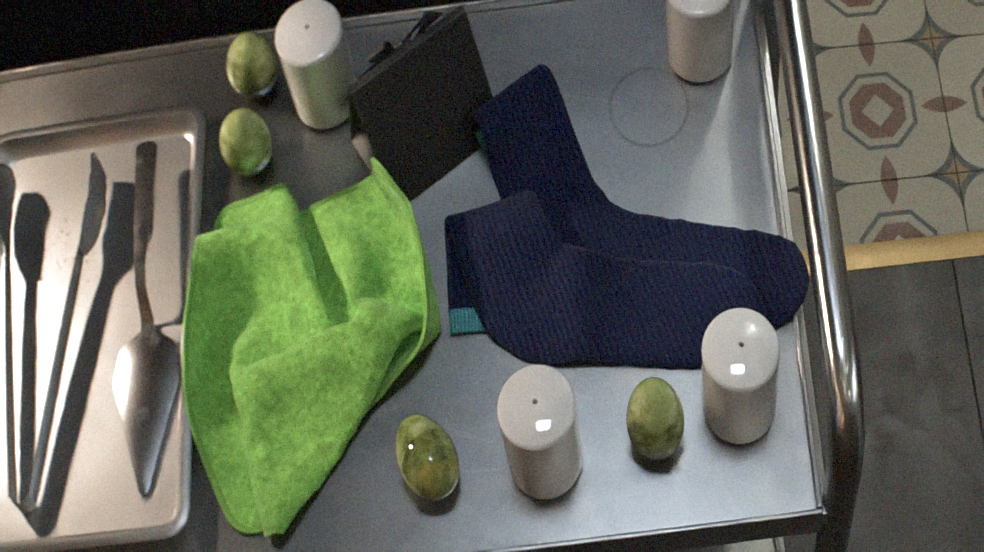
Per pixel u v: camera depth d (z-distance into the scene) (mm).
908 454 2030
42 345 1110
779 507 1079
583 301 1117
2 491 1065
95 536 1039
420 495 1051
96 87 1202
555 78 1211
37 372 1102
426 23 1105
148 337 1111
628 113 1200
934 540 1985
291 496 1054
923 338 2095
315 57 1122
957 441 2038
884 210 2170
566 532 1068
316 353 1081
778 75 1331
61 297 1126
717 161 1185
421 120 1136
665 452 1065
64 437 1082
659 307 1126
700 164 1184
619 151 1187
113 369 1104
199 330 1100
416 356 1116
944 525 1993
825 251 1034
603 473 1086
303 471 1066
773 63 1310
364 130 1162
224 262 1116
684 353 1117
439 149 1160
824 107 2233
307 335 1115
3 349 1108
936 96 2246
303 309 1116
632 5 1240
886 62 2267
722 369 1031
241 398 1072
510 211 1140
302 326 1117
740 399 1037
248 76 1157
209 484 1074
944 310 2112
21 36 1323
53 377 1082
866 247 2144
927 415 2052
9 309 1101
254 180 1170
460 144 1170
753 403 1046
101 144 1178
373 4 1372
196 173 1153
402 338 1096
